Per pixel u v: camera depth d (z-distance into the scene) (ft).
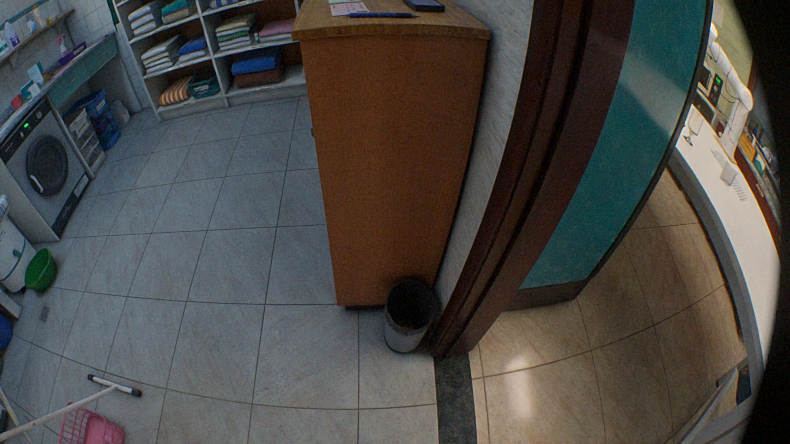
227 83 7.840
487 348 3.320
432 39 1.509
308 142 6.367
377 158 2.199
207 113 8.033
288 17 7.192
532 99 1.109
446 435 2.811
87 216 6.236
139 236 5.465
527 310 3.473
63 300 4.757
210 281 4.598
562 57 0.873
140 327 4.233
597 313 3.089
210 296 4.432
